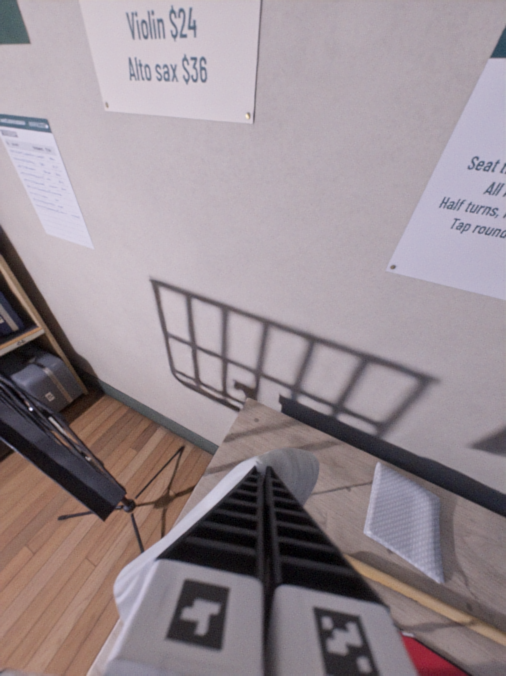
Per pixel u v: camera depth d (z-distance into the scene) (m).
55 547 0.876
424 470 0.575
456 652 0.320
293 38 0.269
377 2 0.231
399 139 0.277
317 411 0.629
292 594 0.067
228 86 0.319
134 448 1.170
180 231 0.493
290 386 0.620
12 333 0.985
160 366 0.889
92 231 0.619
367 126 0.283
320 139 0.309
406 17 0.229
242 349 0.621
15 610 0.757
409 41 0.236
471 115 0.243
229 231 0.443
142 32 0.327
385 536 0.407
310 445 0.526
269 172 0.357
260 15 0.271
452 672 0.306
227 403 0.822
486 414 0.423
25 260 0.887
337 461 0.504
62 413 1.278
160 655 0.050
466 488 0.547
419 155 0.278
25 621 0.742
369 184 0.313
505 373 0.370
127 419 1.283
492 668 0.313
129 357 0.968
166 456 1.154
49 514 0.948
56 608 0.767
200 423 1.030
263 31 0.277
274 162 0.347
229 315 0.570
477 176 0.265
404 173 0.292
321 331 0.479
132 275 0.650
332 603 0.066
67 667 0.686
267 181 0.366
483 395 0.406
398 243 0.334
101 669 0.287
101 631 0.740
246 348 0.611
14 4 0.382
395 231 0.330
